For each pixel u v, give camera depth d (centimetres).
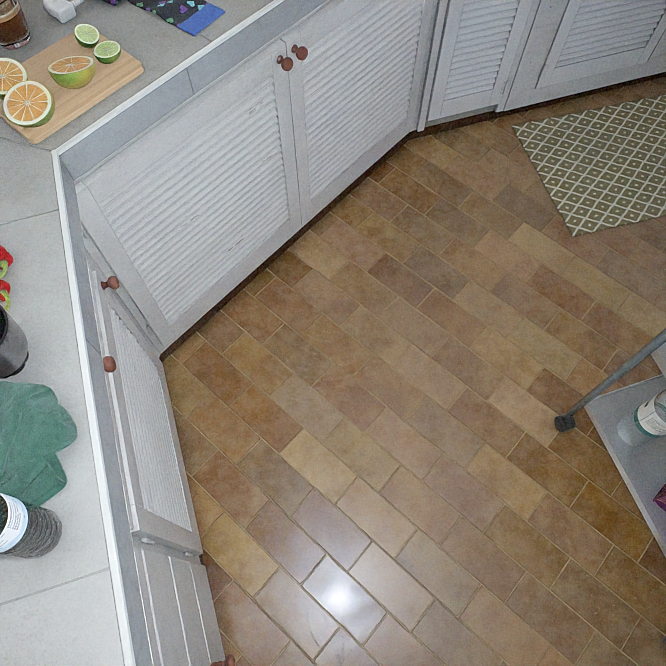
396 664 139.9
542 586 147.7
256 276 189.2
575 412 156.4
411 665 139.8
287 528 154.3
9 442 64.0
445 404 169.9
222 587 147.8
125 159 110.6
